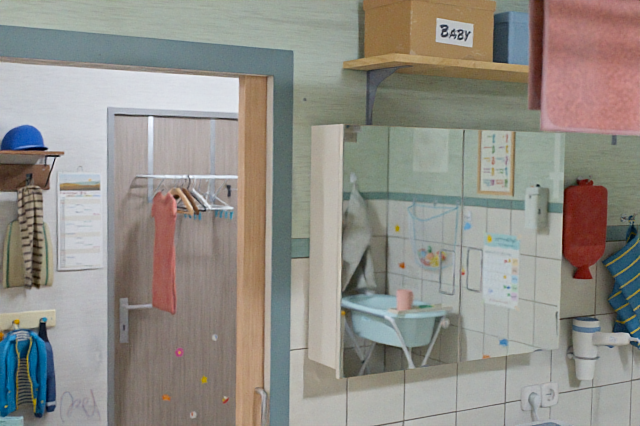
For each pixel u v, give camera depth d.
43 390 4.011
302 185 2.371
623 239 3.056
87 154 4.195
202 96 4.485
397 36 2.289
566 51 1.534
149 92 4.337
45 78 4.072
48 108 4.088
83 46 2.039
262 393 2.342
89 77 4.178
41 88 4.066
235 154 4.634
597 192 2.891
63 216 4.146
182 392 4.556
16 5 1.960
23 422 4.113
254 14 2.266
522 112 2.773
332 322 2.297
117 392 4.374
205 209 4.045
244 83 2.311
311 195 2.377
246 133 2.319
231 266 4.660
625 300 2.970
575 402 2.978
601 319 3.021
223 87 4.543
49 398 4.104
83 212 4.195
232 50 2.236
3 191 4.005
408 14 2.249
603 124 1.600
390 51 2.315
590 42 1.558
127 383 4.398
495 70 2.403
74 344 4.217
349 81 2.430
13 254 4.013
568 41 1.534
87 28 2.045
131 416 4.419
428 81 2.572
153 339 4.456
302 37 2.344
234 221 4.654
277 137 2.319
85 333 4.241
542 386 2.876
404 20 2.263
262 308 2.375
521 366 2.836
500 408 2.799
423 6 2.261
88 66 2.138
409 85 2.537
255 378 2.376
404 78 2.527
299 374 2.401
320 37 2.373
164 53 2.143
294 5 2.326
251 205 2.339
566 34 1.531
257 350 2.374
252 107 2.323
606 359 3.046
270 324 2.346
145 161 4.379
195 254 4.549
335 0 2.391
